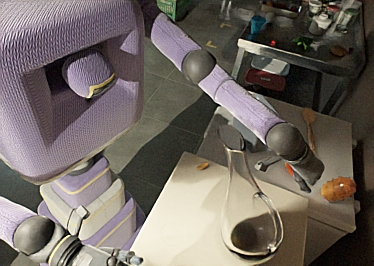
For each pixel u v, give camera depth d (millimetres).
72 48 583
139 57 768
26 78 541
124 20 659
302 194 987
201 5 4206
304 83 2668
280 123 625
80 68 620
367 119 1309
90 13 600
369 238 957
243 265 721
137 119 934
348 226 922
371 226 969
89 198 1115
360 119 1388
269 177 1023
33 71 558
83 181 1031
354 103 1552
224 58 3228
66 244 522
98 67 643
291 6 2085
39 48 532
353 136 1395
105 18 621
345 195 908
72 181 1023
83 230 1144
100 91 652
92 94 643
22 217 560
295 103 2438
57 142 695
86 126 746
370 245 940
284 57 1698
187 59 724
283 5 2029
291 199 874
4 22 513
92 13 603
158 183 1961
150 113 2454
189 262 712
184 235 758
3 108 549
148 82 2764
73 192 1020
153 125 2355
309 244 1068
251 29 1777
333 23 2029
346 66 1620
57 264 514
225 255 733
